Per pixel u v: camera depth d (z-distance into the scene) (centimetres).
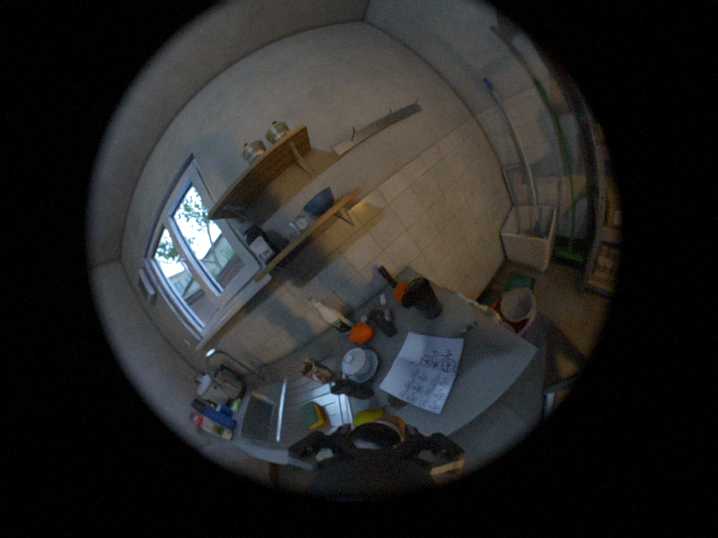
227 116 45.4
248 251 58.8
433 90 62.3
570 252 30.6
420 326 38.4
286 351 65.0
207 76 30.0
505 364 12.5
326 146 57.8
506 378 9.8
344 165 60.2
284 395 37.0
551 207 46.9
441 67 54.2
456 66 45.5
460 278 79.3
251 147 39.6
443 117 65.6
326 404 28.1
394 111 60.5
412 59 56.6
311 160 57.5
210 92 38.0
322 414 24.6
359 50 50.6
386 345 40.1
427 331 35.2
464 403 11.7
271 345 63.0
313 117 54.7
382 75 56.2
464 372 18.1
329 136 57.4
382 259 67.3
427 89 61.6
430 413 14.0
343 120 57.3
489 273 86.7
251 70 41.6
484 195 76.2
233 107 45.1
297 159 55.2
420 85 60.5
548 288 42.8
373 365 35.1
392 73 56.7
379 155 62.2
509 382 8.6
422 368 25.1
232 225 58.2
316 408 26.3
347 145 58.1
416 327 39.0
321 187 59.7
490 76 33.6
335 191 61.0
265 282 52.3
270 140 43.4
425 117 63.6
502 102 41.3
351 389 23.6
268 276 52.3
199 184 49.5
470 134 69.6
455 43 29.2
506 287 77.4
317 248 61.7
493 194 78.3
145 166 31.1
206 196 51.4
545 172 42.0
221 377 40.9
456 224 73.3
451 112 66.2
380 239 66.0
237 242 57.6
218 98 41.0
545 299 41.0
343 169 60.4
